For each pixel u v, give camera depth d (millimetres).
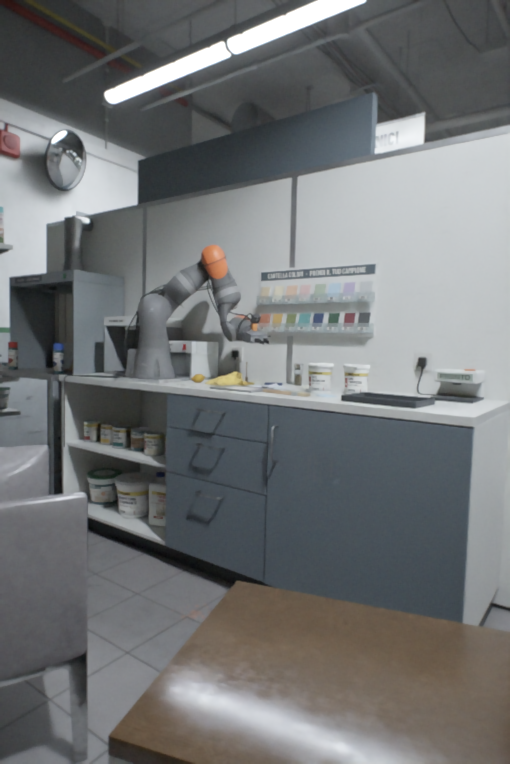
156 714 906
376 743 853
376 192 2397
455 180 2184
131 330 3294
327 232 2559
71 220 3528
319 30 5033
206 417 2267
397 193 2337
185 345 2774
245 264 2875
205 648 1104
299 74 6116
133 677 1663
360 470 1833
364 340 2466
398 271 2350
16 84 4505
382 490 1786
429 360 2275
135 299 3442
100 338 3365
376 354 2432
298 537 2004
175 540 2421
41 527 1219
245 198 2854
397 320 2363
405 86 5205
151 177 3325
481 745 854
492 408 1826
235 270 2919
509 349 2088
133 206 3409
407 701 955
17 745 1375
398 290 2354
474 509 1675
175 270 3205
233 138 2911
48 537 1229
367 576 1835
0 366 4108
